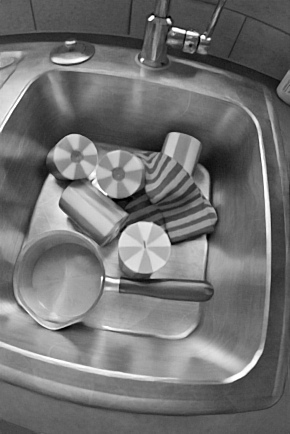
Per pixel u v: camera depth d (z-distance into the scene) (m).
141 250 0.294
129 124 0.402
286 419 0.170
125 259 0.287
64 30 0.343
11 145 0.287
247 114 0.315
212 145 0.410
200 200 0.391
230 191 0.364
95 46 0.326
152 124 0.393
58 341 0.233
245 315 0.246
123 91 0.334
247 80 0.339
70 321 0.282
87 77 0.315
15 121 0.281
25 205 0.363
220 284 0.329
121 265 0.335
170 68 0.323
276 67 0.346
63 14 0.310
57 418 0.157
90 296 0.355
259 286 0.236
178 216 0.406
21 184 0.338
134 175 0.320
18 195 0.334
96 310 0.353
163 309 0.365
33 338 0.219
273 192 0.263
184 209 0.401
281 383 0.183
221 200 0.393
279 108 0.330
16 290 0.284
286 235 0.244
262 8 0.244
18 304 0.334
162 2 0.219
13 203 0.324
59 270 0.363
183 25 0.316
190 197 0.385
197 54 0.354
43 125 0.366
